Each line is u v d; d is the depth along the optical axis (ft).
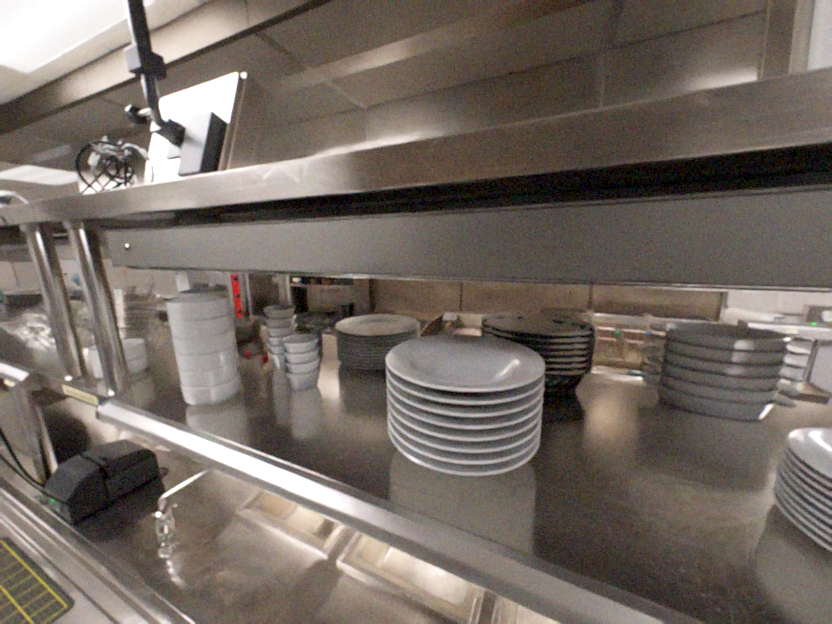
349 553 2.909
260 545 3.017
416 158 0.959
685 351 1.903
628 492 1.329
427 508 1.259
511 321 2.550
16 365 2.915
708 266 0.798
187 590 2.642
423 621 2.394
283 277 3.607
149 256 1.851
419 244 1.116
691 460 1.519
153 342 3.540
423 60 4.012
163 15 3.765
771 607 0.918
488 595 2.563
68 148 7.407
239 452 1.625
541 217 0.935
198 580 2.718
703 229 0.788
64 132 6.405
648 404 2.041
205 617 2.450
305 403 2.111
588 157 0.777
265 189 1.241
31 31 4.046
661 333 7.794
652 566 1.029
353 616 2.433
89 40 4.190
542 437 1.707
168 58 3.971
